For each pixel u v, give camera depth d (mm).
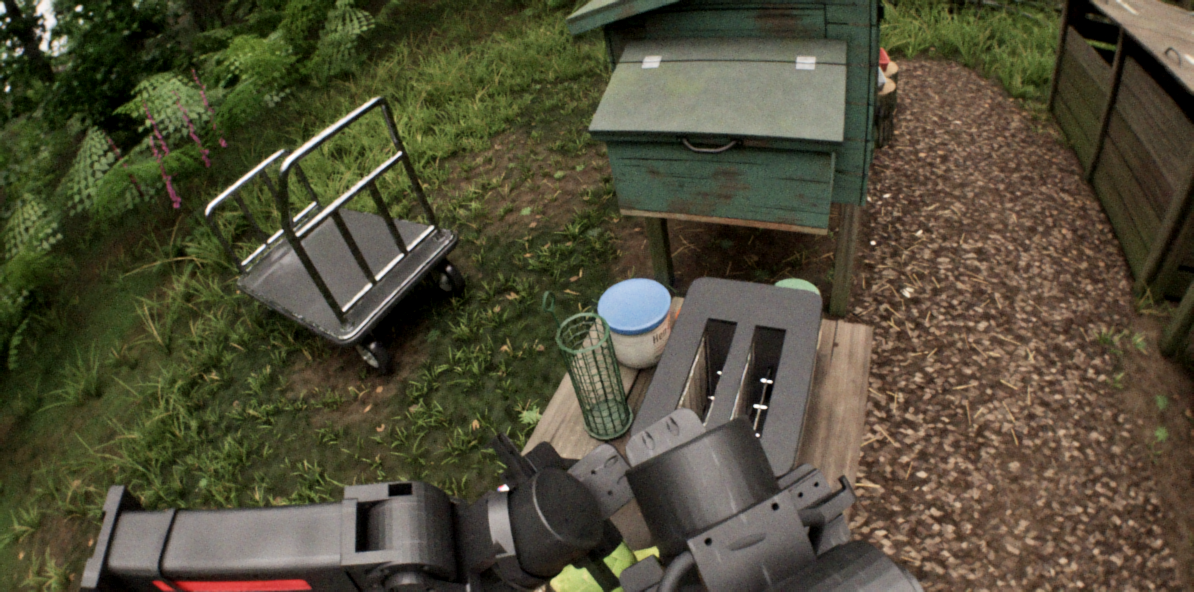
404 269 2083
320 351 2336
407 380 2071
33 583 1599
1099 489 1058
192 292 3069
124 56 6299
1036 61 2633
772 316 615
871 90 1216
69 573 1692
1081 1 1854
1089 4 1847
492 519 335
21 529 1851
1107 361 1301
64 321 3155
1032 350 1439
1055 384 1328
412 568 309
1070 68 2031
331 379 2184
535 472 478
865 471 1367
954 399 1426
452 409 1911
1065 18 1979
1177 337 1147
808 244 2074
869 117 1269
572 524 337
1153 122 1269
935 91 2767
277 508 330
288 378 2258
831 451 689
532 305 2206
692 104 1214
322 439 1950
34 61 4969
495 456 1727
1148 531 910
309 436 1977
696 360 623
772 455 493
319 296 2111
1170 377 1158
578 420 837
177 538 302
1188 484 921
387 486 344
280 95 3986
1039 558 1018
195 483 1928
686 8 1294
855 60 1183
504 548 329
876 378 1565
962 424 1362
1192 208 1079
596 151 3021
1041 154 2125
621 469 399
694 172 1282
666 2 1244
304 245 2477
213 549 300
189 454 2006
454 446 1765
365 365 2195
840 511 300
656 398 576
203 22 7204
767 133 1096
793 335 588
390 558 305
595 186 2748
